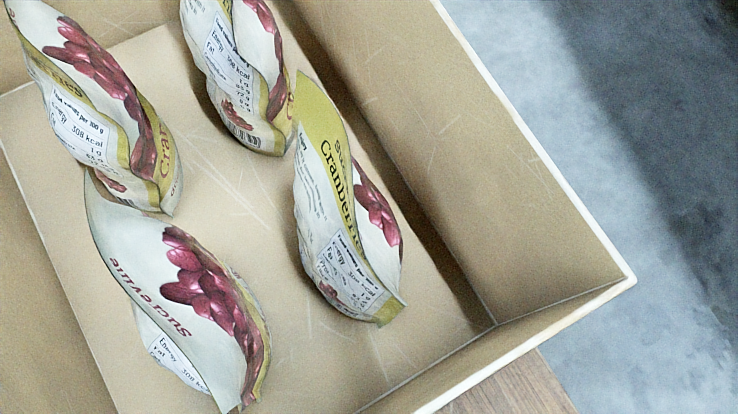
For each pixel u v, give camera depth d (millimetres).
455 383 233
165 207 427
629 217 585
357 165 332
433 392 249
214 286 308
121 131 310
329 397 409
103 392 392
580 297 279
